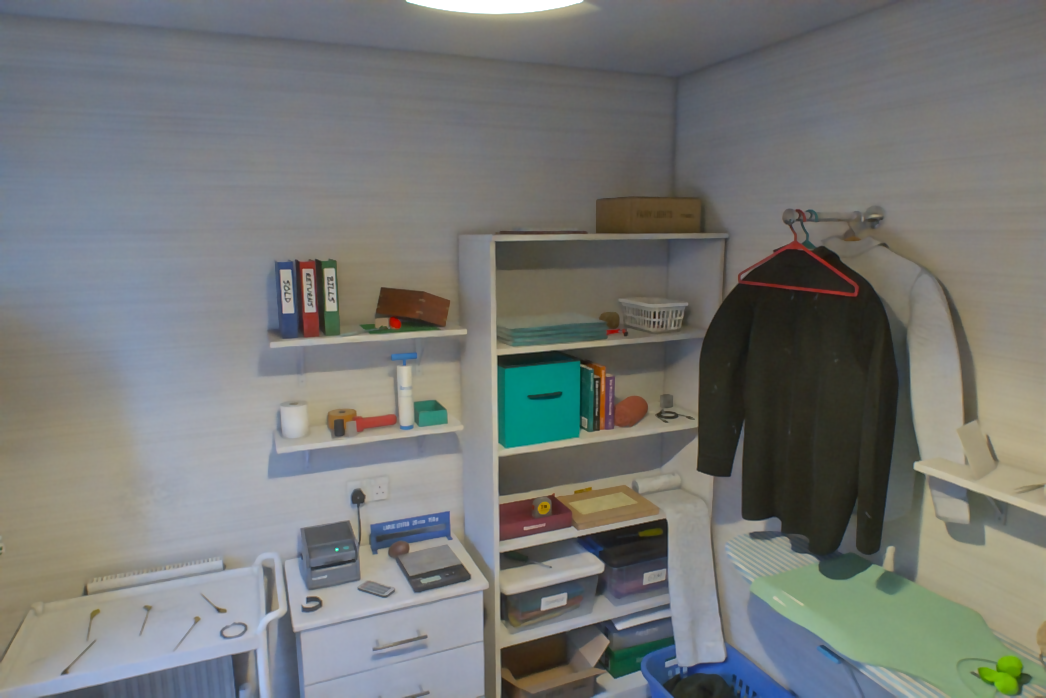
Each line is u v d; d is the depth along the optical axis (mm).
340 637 1955
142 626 1857
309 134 2097
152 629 1851
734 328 1982
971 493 1627
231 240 2058
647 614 2576
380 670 2023
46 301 1893
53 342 1916
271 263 2115
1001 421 1548
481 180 2342
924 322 1587
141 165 1932
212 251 2042
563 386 2239
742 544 1983
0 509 1929
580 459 2659
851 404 1612
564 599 2380
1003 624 1575
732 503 2466
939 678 1378
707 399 2054
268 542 2253
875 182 1812
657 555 2483
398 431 2180
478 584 2104
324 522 2318
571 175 2475
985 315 1565
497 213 2385
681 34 1997
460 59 2245
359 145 2162
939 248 1658
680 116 2583
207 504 2155
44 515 1977
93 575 2055
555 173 2449
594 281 2554
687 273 2555
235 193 2041
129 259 1958
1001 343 1536
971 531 1633
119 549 2073
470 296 2236
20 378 1898
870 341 1601
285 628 2324
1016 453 1522
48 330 1906
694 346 2548
